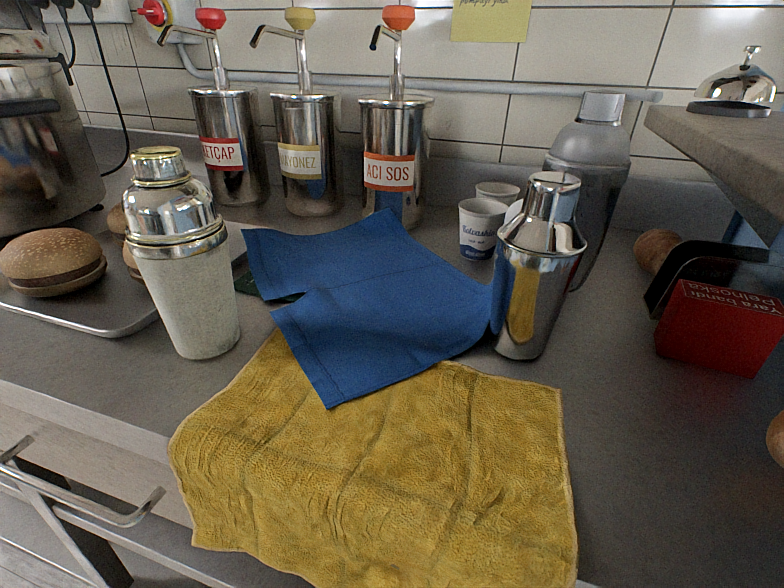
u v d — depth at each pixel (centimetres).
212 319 36.4
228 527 33.4
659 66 58.8
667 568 23.4
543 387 35.5
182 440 29.6
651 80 59.9
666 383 36.8
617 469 29.0
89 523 60.1
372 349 38.5
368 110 58.0
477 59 65.7
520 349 37.7
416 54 68.2
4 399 37.6
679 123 44.1
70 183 62.4
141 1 73.3
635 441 31.2
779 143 31.9
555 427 31.8
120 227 54.1
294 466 28.1
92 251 47.1
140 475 38.4
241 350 39.7
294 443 30.1
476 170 72.9
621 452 30.3
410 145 59.3
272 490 27.6
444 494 26.5
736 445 31.0
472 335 41.3
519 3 60.3
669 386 36.5
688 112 49.4
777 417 28.6
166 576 82.4
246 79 78.7
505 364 38.7
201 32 62.0
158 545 57.6
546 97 65.3
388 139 58.5
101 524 59.9
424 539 24.6
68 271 45.0
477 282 51.3
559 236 31.7
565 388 36.0
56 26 88.1
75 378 35.9
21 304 45.2
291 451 29.5
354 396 34.0
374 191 63.5
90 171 67.0
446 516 24.9
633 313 46.8
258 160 73.4
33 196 57.8
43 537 88.4
